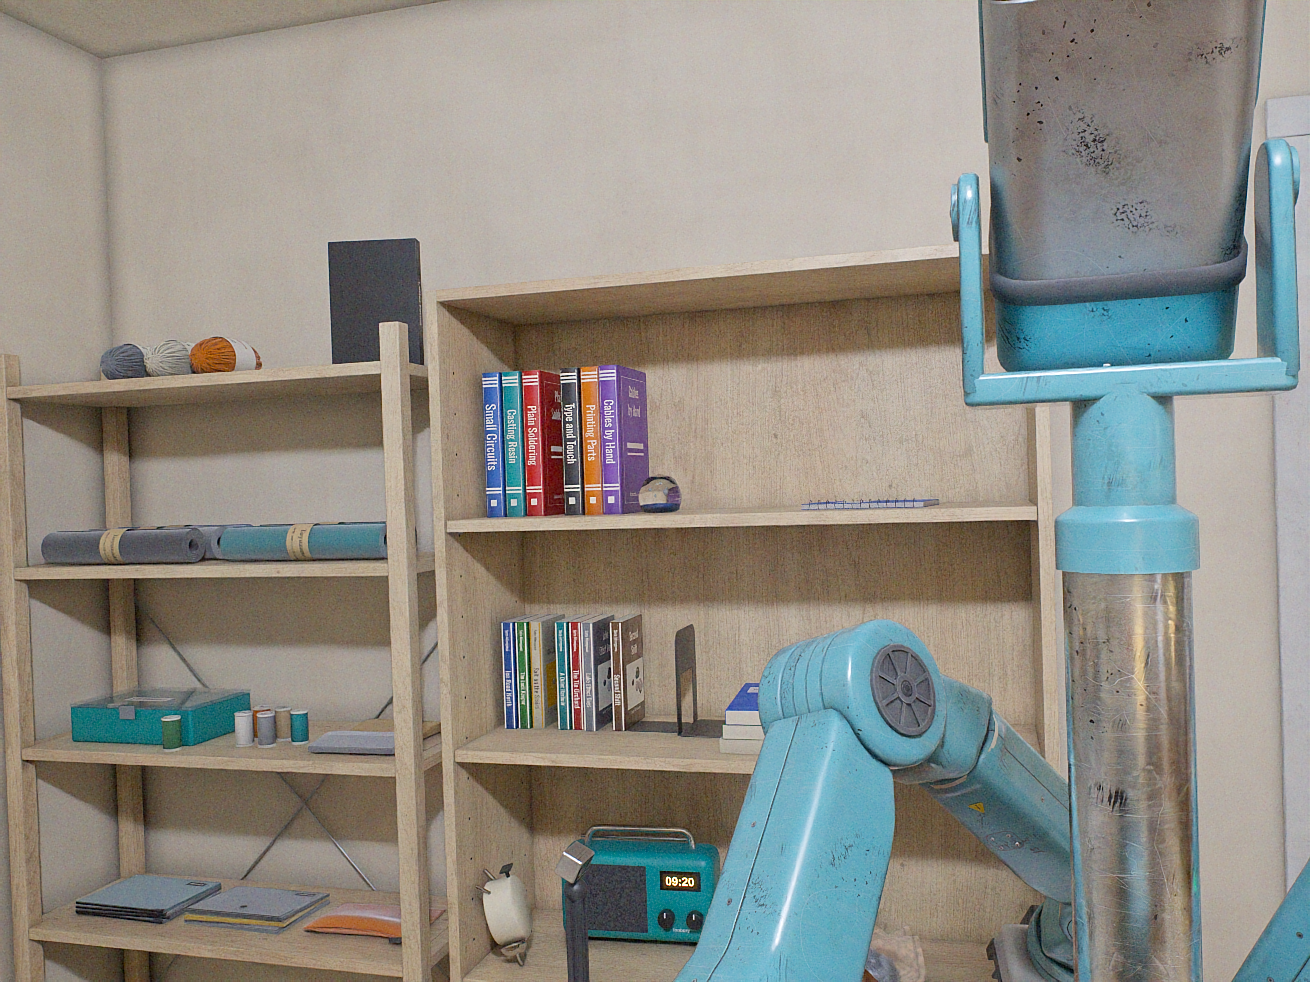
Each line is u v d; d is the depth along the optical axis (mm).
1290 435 1677
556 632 1849
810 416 1863
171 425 2251
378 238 2111
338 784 2162
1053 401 476
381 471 2120
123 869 2247
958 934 1815
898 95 1838
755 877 633
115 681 2243
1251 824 1715
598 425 1781
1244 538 1709
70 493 2169
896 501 1647
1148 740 461
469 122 2054
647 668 1953
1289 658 1684
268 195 2176
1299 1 1672
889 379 1826
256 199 2184
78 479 2189
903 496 1824
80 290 2207
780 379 1876
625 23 1966
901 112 1838
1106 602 466
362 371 1781
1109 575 465
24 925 1993
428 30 2073
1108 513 465
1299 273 1668
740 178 1915
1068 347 506
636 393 1857
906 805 1833
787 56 1888
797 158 1887
